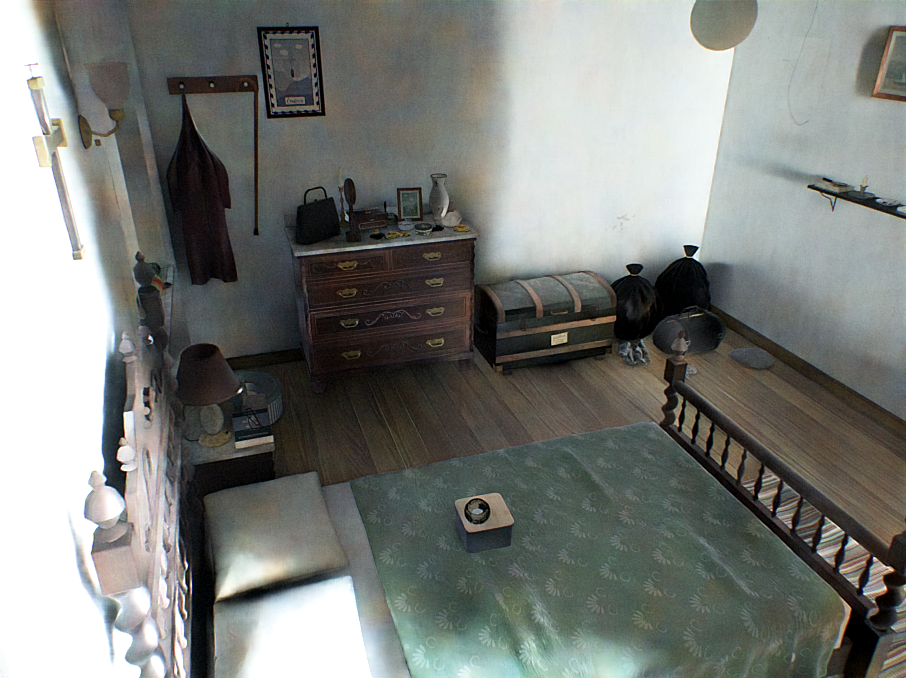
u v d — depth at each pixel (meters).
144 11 3.587
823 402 4.199
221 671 1.802
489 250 4.768
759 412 4.101
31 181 1.284
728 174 4.904
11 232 1.121
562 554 2.287
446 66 4.160
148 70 3.702
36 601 0.988
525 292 4.455
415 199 4.310
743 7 2.052
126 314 2.110
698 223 5.206
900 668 2.571
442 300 4.260
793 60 4.236
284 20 3.796
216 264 4.151
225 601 2.024
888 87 3.667
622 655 1.947
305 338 4.224
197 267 4.115
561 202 4.781
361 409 4.135
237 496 2.392
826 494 3.444
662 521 2.427
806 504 3.364
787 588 2.163
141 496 1.486
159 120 3.817
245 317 4.440
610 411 4.111
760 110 4.540
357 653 1.851
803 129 4.234
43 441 1.123
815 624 2.101
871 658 2.179
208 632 2.053
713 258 5.180
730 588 2.148
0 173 1.112
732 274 5.008
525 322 4.363
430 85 4.178
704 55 4.642
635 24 4.407
